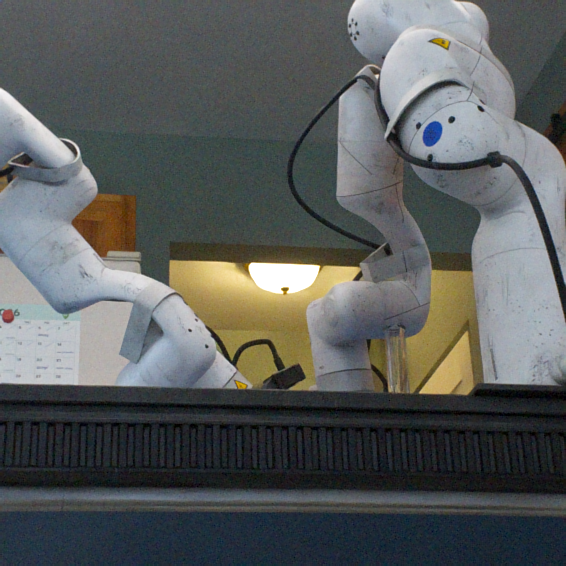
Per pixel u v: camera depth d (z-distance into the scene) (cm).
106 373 241.5
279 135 357.1
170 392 105.2
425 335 433.4
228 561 139.3
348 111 155.6
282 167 356.2
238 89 334.8
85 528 122.9
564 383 114.0
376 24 144.0
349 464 100.8
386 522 124.7
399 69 128.2
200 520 121.7
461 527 127.5
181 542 130.0
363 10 145.6
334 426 101.7
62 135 349.6
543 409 110.2
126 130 352.2
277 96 338.5
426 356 431.3
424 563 143.3
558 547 137.0
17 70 324.1
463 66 127.8
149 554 134.7
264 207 349.9
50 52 317.2
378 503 104.1
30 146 145.2
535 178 124.5
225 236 344.2
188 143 354.7
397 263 159.0
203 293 457.7
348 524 125.1
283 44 316.8
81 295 148.5
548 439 104.8
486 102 123.9
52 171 147.7
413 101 125.2
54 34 310.4
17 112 144.3
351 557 139.3
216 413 105.8
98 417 103.3
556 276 104.6
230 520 122.1
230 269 439.3
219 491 102.2
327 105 156.4
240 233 345.3
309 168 357.4
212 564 140.5
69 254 149.9
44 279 150.0
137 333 147.7
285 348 490.8
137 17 304.9
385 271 159.0
